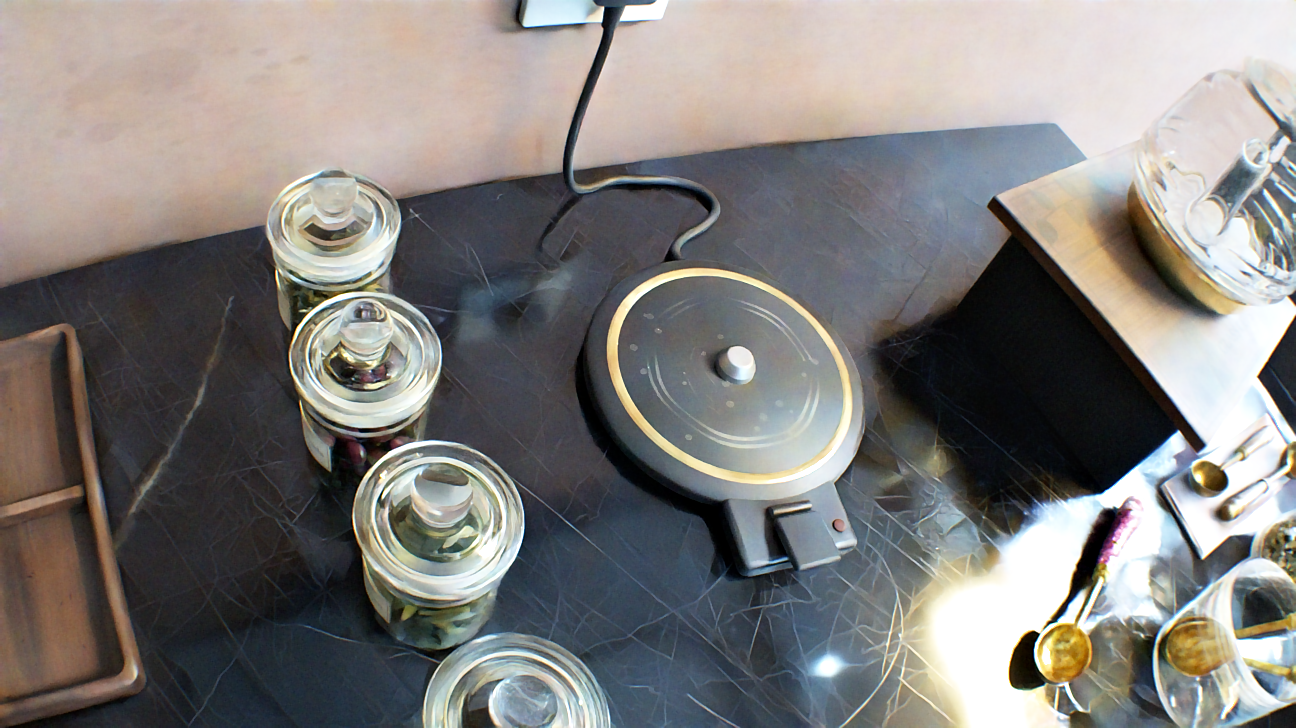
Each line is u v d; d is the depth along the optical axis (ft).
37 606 0.971
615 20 1.425
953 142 2.320
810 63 1.890
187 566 1.108
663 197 1.833
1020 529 1.549
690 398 1.465
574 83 1.632
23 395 1.147
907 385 1.694
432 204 1.652
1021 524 1.557
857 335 1.740
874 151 2.166
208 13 1.129
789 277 1.787
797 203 1.943
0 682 0.884
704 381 1.494
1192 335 1.556
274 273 1.456
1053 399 1.719
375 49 1.350
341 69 1.348
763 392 1.514
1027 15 2.086
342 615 1.141
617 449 1.432
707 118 1.895
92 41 1.047
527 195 1.732
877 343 1.742
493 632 1.190
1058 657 1.386
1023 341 1.742
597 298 1.616
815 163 2.058
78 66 1.064
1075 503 1.627
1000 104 2.405
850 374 1.594
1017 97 2.416
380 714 1.071
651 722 1.167
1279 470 1.802
